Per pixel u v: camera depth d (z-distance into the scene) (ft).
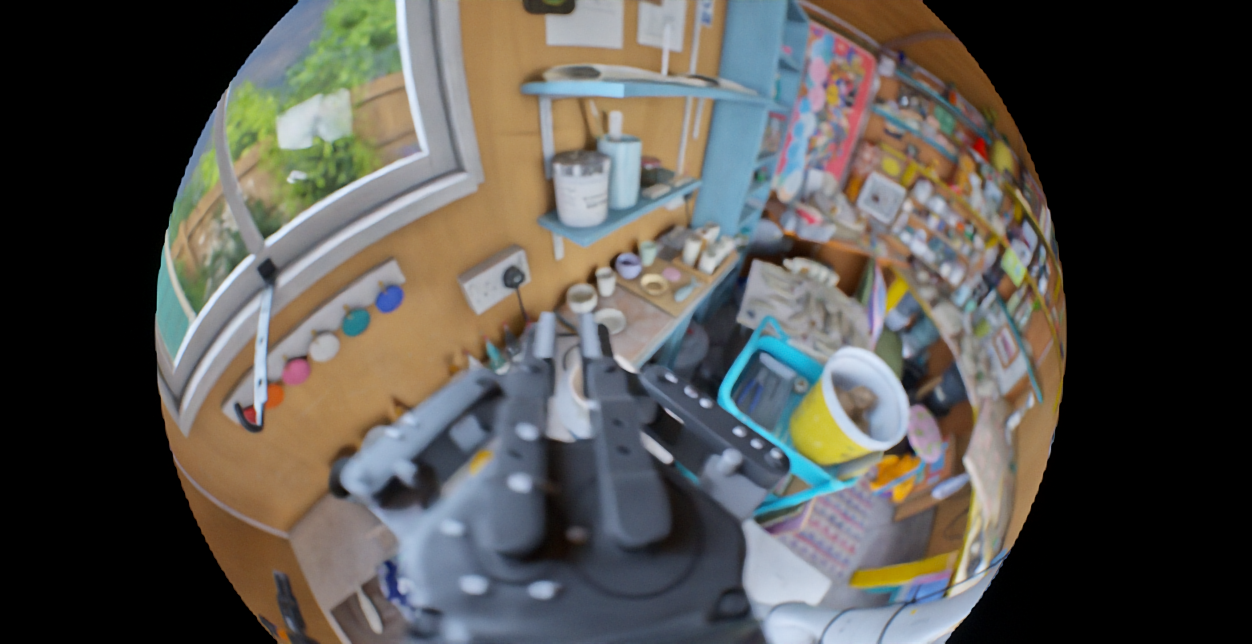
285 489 1.064
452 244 1.560
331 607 0.808
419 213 1.213
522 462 0.205
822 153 4.180
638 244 3.304
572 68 1.181
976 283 3.023
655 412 0.336
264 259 0.734
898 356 3.762
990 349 2.484
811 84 2.848
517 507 0.166
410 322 1.584
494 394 0.305
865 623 0.428
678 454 0.313
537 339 0.401
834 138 3.893
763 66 2.095
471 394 0.279
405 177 1.189
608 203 2.030
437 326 1.773
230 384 0.640
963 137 1.752
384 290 1.206
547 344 0.371
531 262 2.172
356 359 1.361
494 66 1.077
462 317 1.914
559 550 0.166
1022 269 1.374
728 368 4.544
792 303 3.450
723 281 5.535
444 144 1.249
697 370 4.409
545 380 0.309
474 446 0.295
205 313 0.456
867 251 4.119
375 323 1.381
